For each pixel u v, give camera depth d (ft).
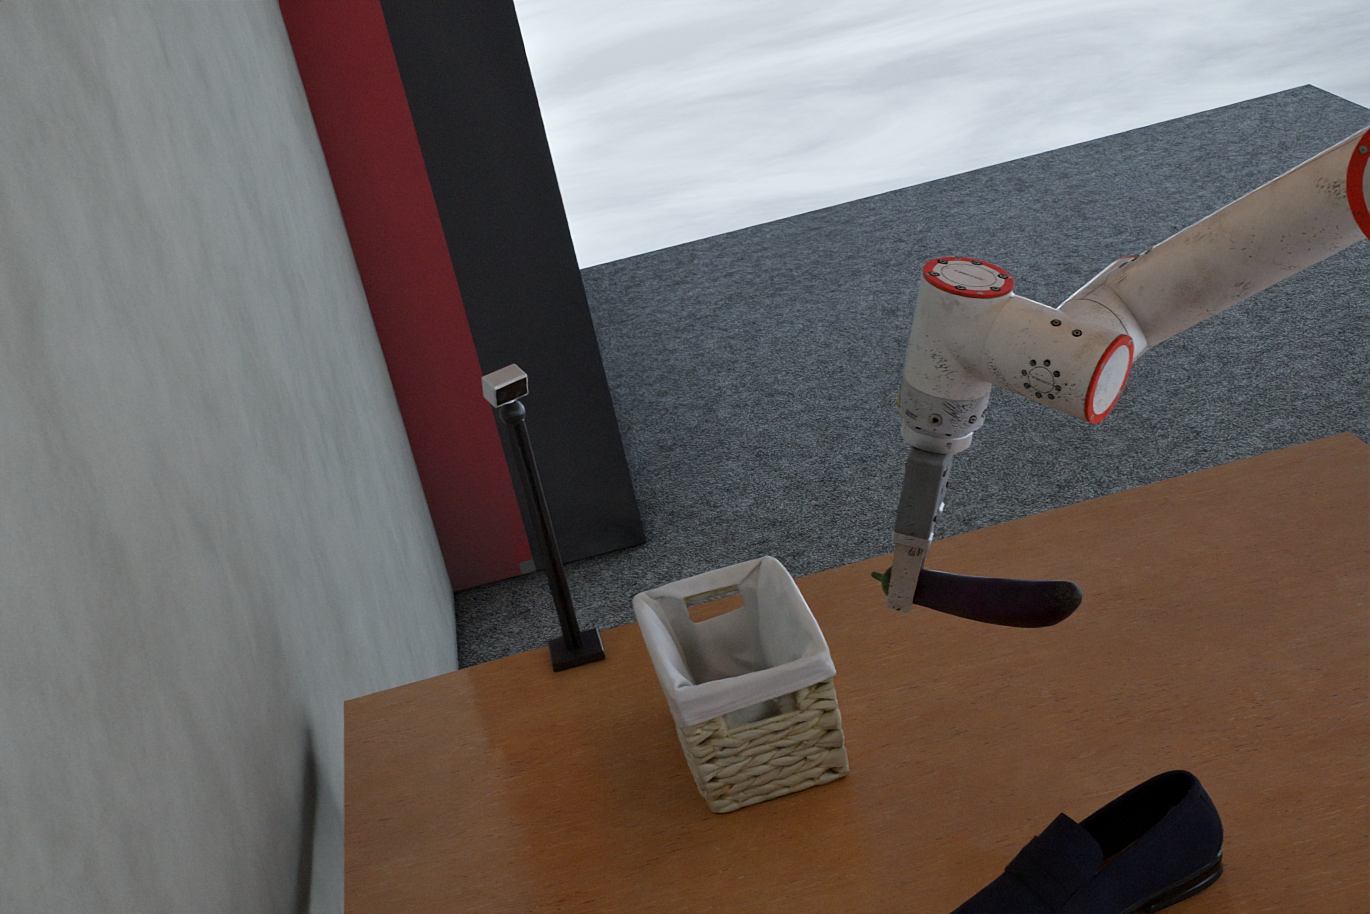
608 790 6.315
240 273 8.375
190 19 8.867
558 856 6.034
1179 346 16.258
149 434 5.817
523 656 7.290
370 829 6.417
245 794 5.882
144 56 7.420
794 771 6.030
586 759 6.519
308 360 9.869
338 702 8.061
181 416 6.351
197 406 6.662
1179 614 6.553
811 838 5.830
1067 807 5.701
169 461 5.996
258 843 5.894
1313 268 17.193
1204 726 5.929
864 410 16.468
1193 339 16.329
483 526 14.760
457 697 7.111
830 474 15.428
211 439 6.760
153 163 7.023
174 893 4.819
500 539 14.819
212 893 5.191
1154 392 15.522
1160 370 15.891
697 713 5.849
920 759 6.089
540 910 5.797
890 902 5.472
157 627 5.313
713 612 7.281
